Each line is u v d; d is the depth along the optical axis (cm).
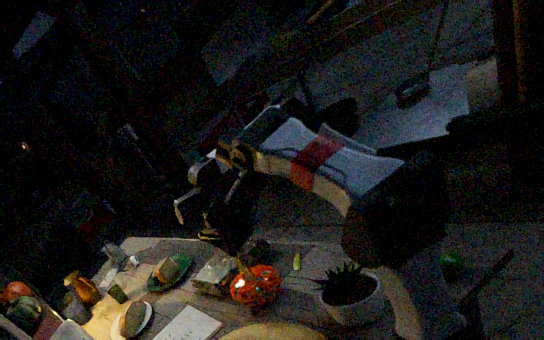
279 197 241.6
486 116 113.5
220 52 207.3
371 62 259.9
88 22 224.4
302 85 226.3
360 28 140.1
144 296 153.8
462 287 65.1
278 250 108.3
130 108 251.8
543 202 123.7
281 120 49.3
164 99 798.1
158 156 276.3
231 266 110.3
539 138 112.8
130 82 244.9
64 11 219.5
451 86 162.4
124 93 246.2
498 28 100.3
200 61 203.3
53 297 350.3
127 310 137.6
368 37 140.6
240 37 207.9
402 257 42.8
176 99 699.3
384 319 72.0
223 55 208.5
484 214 135.8
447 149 166.0
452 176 155.6
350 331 75.7
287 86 344.7
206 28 400.3
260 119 51.0
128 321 136.6
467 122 117.8
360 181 40.4
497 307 115.1
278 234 218.6
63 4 216.9
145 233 384.2
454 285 66.3
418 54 225.2
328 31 146.3
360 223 40.6
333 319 80.4
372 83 242.8
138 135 265.3
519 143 117.2
